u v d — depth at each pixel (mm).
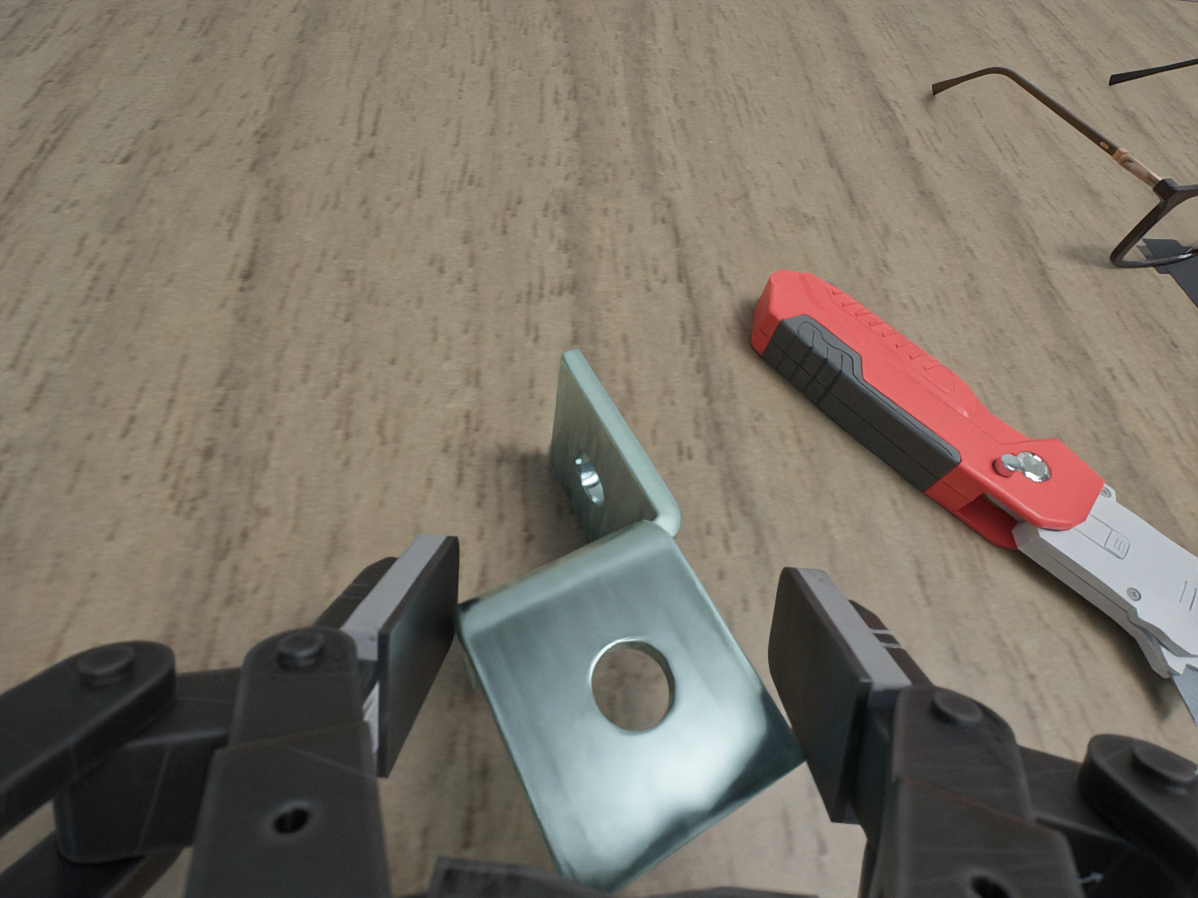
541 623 99
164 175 237
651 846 85
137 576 157
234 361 196
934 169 299
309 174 247
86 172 234
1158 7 446
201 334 200
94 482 169
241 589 159
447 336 211
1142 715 167
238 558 163
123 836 65
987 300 252
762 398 211
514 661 96
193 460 176
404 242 232
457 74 298
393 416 191
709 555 178
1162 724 166
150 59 277
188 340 198
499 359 208
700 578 174
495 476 184
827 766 86
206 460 176
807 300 213
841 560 182
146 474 172
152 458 175
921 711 71
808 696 95
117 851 65
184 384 189
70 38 278
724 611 170
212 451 178
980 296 253
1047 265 269
